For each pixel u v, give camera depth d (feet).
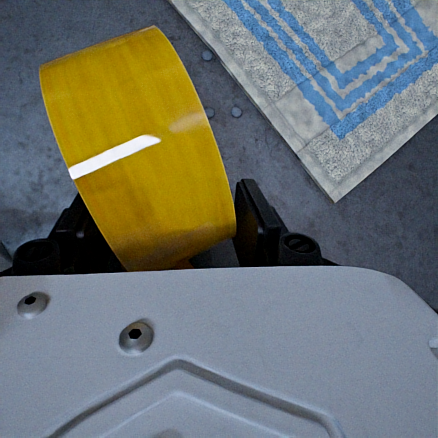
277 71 0.693
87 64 0.315
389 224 0.698
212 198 0.341
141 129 0.299
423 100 0.742
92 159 0.291
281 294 0.167
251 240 0.338
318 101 0.697
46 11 0.654
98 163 0.292
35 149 0.614
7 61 0.629
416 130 0.726
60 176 0.614
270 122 0.679
